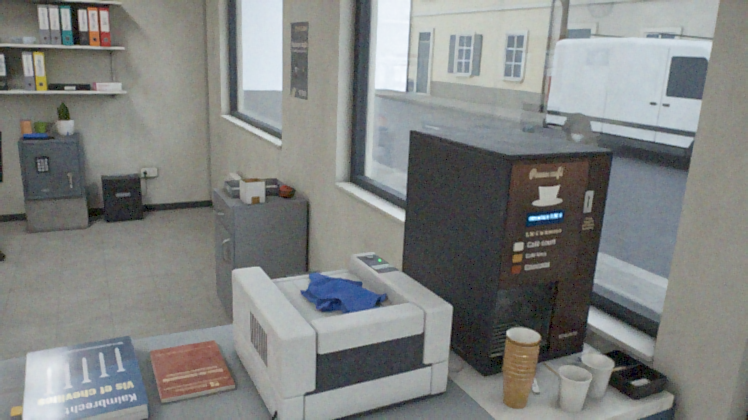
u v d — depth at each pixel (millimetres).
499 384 1263
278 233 3293
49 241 4794
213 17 5260
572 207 1272
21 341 3175
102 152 5475
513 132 1517
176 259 4519
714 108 1146
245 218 3184
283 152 3701
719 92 1134
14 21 4896
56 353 1241
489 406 1181
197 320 3525
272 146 3908
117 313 3566
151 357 1288
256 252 3264
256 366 1175
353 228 2804
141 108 5526
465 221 1306
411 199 1518
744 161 1101
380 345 1101
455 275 1361
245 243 3221
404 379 1151
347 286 1250
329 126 2972
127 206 5410
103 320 3467
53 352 1244
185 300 3795
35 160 4846
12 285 3898
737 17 1089
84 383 1136
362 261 1384
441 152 1371
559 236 1278
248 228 3207
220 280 3550
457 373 1301
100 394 1103
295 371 1029
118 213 5387
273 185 3631
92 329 3351
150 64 5461
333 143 2942
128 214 5432
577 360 1375
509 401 1177
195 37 5574
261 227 3239
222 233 3374
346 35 2781
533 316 1403
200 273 4261
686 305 1238
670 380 1288
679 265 1246
